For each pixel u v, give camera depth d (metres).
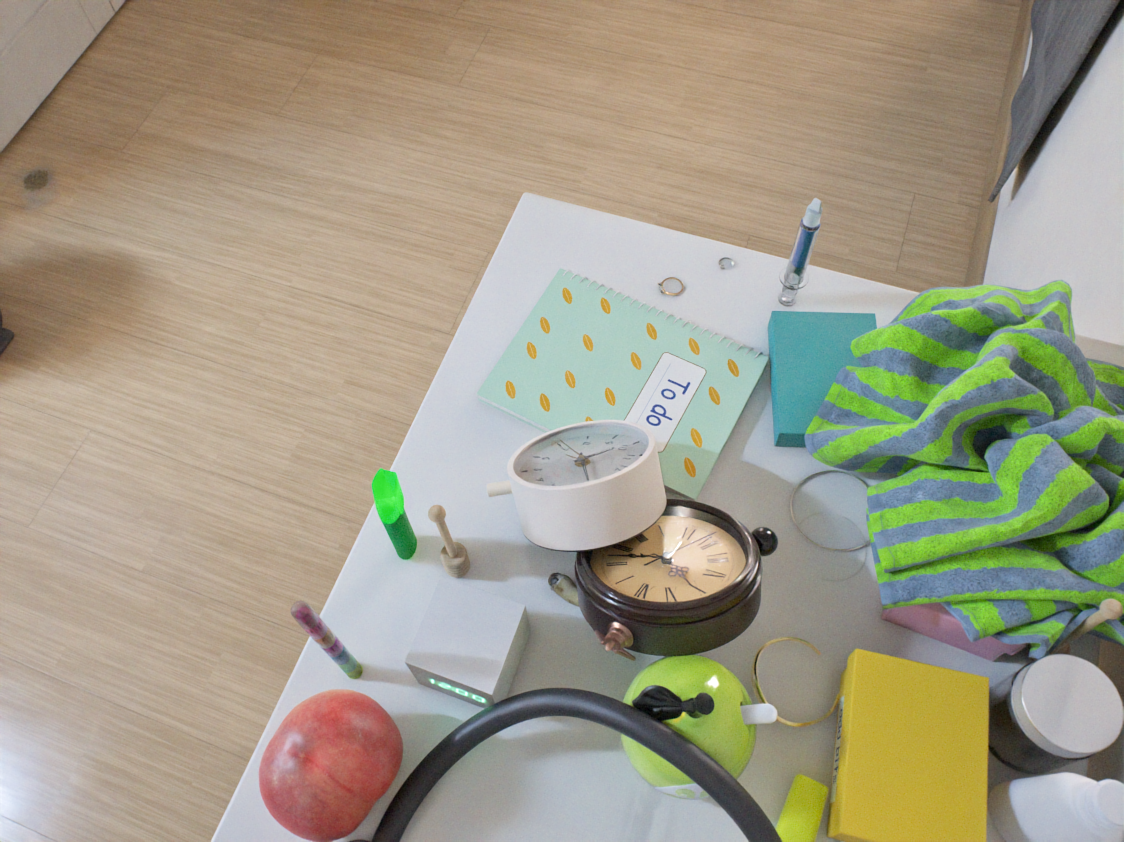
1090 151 1.194
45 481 1.627
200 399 1.688
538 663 0.693
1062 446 0.651
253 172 1.938
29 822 1.366
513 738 0.670
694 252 0.861
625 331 0.812
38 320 1.791
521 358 0.805
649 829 0.637
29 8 1.962
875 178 1.836
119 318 1.782
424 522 0.751
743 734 0.592
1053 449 0.628
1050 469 0.618
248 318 1.765
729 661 0.686
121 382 1.714
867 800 0.587
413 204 1.873
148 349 1.745
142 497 1.602
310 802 0.589
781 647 0.689
